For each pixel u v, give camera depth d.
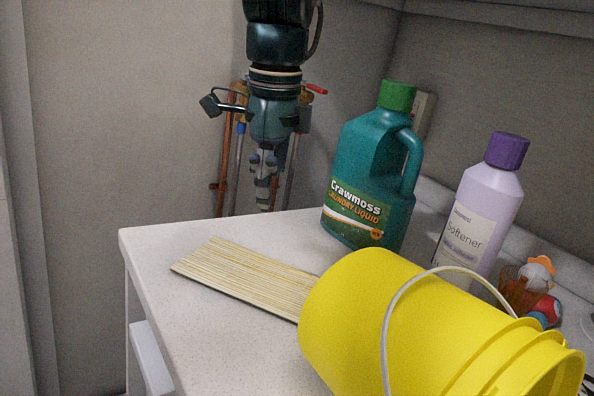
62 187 0.771
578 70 0.701
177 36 0.760
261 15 0.405
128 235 0.625
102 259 0.883
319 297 0.387
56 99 0.701
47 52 0.663
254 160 0.453
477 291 0.606
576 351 0.286
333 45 0.951
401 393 0.295
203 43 0.792
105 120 0.760
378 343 0.325
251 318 0.510
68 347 0.935
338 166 0.709
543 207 0.772
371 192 0.660
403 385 0.296
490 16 0.802
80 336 0.939
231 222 0.724
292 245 0.692
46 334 0.867
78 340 0.941
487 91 0.845
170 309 0.497
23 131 0.677
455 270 0.369
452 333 0.302
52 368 0.913
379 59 1.042
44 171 0.742
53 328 0.893
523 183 0.800
